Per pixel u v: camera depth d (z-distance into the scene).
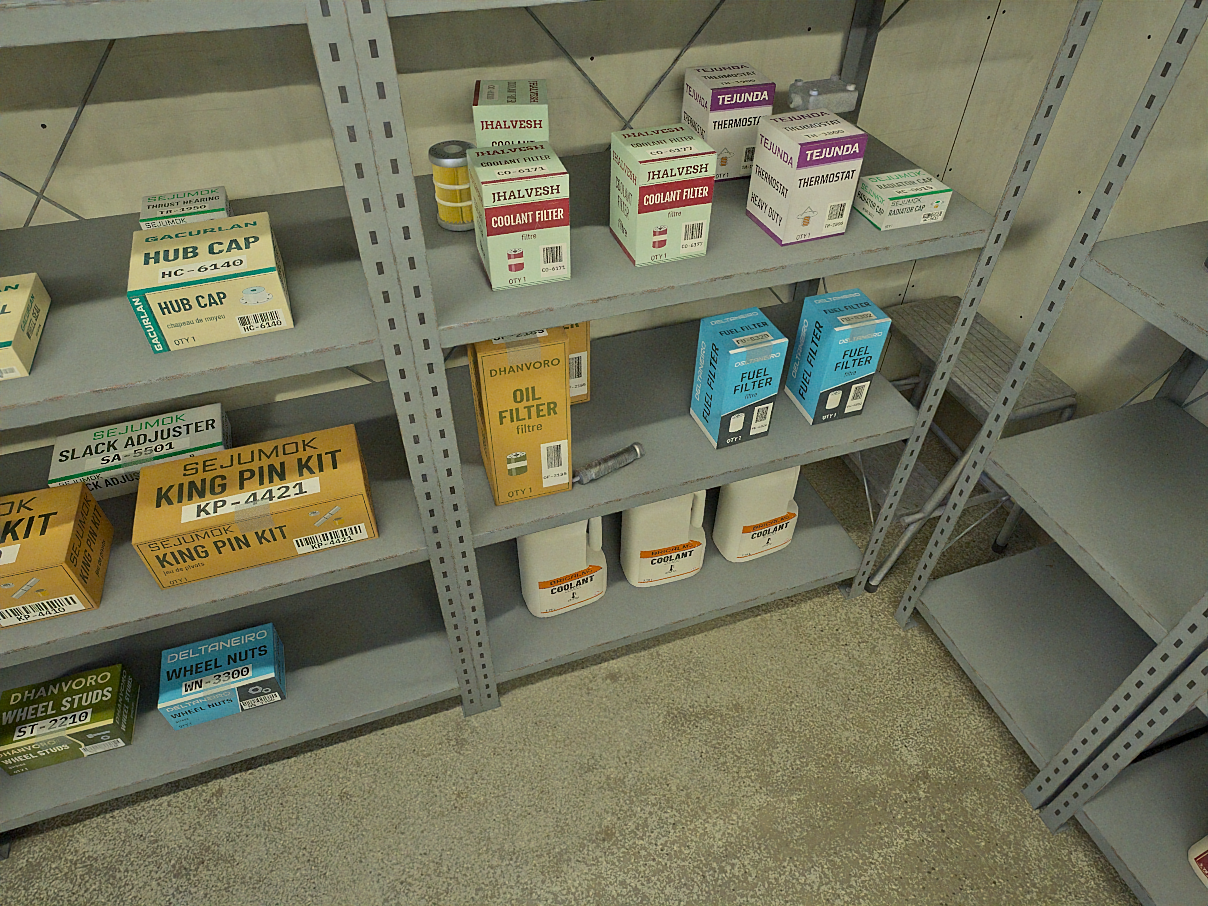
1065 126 1.626
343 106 0.754
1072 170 1.633
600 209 1.196
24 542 1.075
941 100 1.558
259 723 1.454
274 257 0.926
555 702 1.622
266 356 0.914
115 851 1.400
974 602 1.674
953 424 2.156
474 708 1.581
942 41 1.470
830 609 1.800
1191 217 1.424
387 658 1.557
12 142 1.086
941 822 1.455
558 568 1.528
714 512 1.854
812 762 1.535
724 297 1.711
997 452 1.392
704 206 1.042
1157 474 1.356
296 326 0.959
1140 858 1.300
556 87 1.287
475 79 1.236
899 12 1.402
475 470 1.342
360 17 0.710
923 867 1.397
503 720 1.591
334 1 0.695
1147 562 1.214
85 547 1.123
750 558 1.741
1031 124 1.098
